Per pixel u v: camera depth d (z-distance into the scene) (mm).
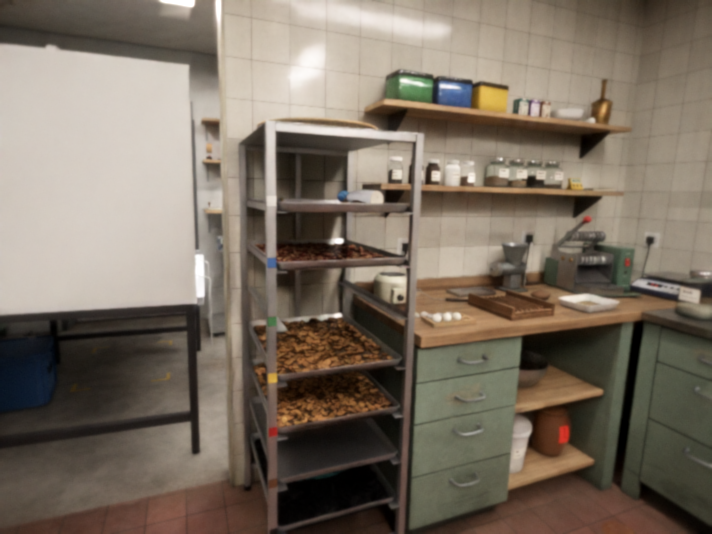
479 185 2138
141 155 1828
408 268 1357
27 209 1724
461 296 1972
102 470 1991
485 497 1667
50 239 1767
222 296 4409
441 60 1952
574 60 2236
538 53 2144
